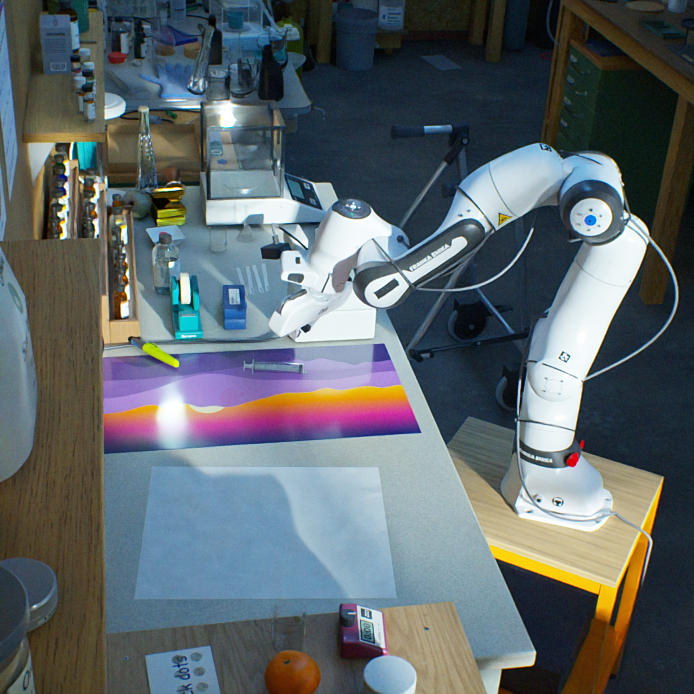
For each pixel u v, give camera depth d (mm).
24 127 2174
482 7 7105
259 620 1575
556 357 2100
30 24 2508
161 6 4771
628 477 2440
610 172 2001
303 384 2347
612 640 2627
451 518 2005
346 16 6680
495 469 2440
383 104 6161
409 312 4210
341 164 5402
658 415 3709
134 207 2945
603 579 2165
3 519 808
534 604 2569
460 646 1552
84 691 679
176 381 2332
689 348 4090
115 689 1458
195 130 3459
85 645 710
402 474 2106
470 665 1524
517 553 2230
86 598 745
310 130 5767
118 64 4105
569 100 5023
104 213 2768
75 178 2801
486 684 1781
